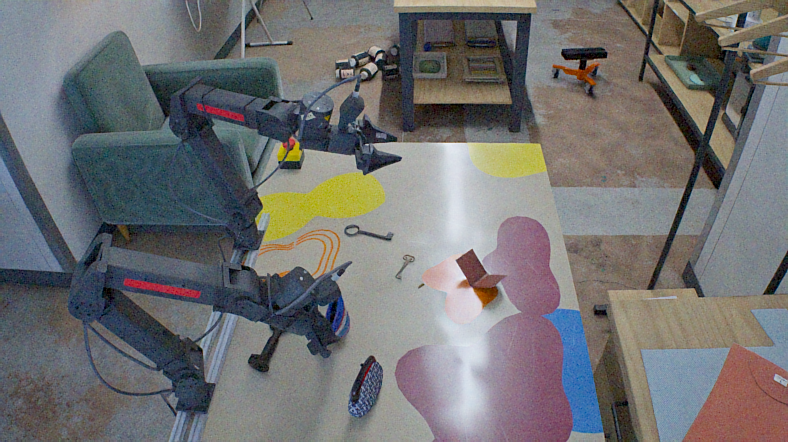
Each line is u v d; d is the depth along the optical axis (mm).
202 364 976
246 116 1078
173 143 2030
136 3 2640
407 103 2969
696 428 846
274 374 1112
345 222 1466
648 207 2538
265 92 2579
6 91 1723
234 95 1103
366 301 1258
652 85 3470
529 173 1602
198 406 1024
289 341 1176
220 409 1048
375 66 3578
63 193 2117
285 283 900
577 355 1121
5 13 1668
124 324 833
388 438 998
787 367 947
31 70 1859
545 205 1491
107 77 2174
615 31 4169
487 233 1415
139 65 2419
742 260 1703
